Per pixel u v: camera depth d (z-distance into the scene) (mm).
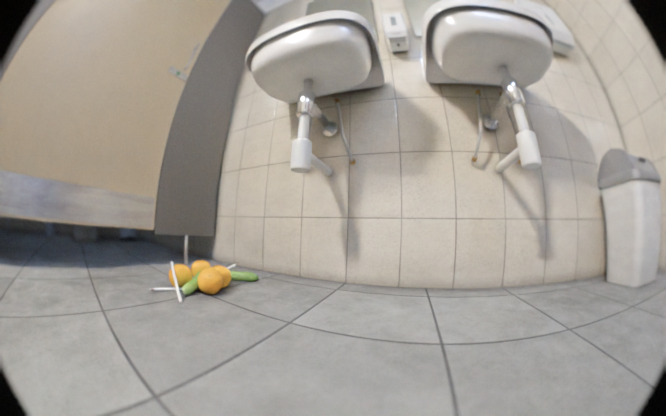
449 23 347
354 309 484
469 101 638
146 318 264
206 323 322
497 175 592
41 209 189
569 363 107
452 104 665
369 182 764
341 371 233
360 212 766
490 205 598
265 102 1000
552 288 417
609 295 187
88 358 91
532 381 121
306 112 586
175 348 213
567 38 291
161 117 658
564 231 461
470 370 194
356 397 178
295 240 852
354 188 782
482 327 313
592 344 102
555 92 464
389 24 668
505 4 229
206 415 115
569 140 451
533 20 216
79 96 261
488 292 530
